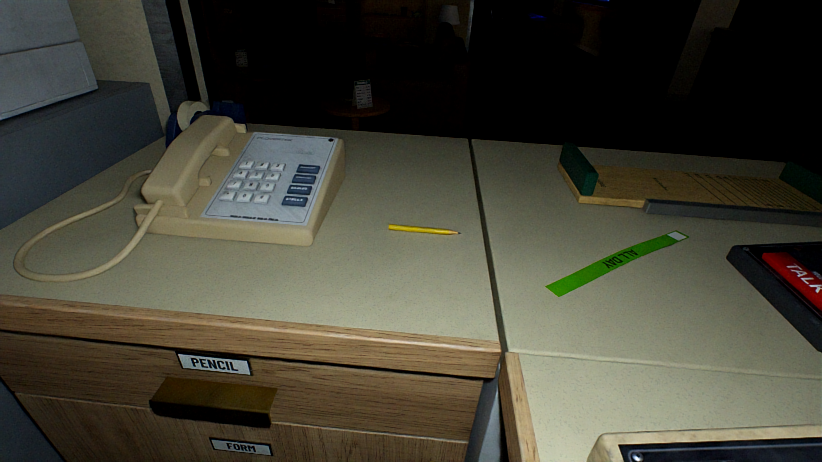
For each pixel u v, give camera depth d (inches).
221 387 17.35
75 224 18.99
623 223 21.43
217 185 19.68
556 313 15.32
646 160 29.54
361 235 19.30
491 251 18.73
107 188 22.16
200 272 16.42
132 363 17.36
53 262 16.52
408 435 18.71
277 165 20.59
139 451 21.47
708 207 21.66
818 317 14.36
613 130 160.20
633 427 11.45
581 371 13.06
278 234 17.89
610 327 14.81
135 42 30.04
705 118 182.70
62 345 17.10
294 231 17.76
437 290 16.15
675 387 12.68
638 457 9.08
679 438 9.34
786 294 15.57
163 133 33.58
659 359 13.62
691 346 14.18
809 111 138.06
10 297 14.67
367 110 91.52
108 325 14.56
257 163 20.67
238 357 16.49
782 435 8.95
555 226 20.84
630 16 272.22
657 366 13.37
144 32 29.61
